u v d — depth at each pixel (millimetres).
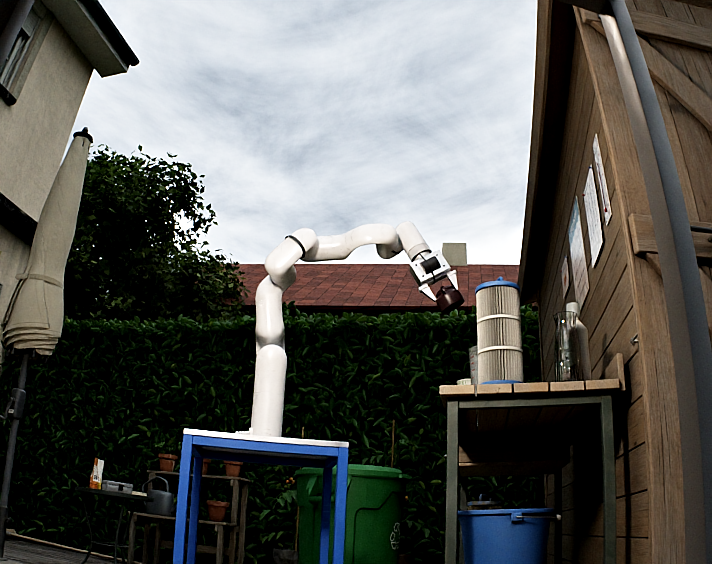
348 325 4822
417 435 4391
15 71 5590
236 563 4228
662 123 492
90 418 4974
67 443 4910
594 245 1987
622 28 535
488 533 1520
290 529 4332
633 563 1387
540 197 3026
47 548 4112
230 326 4975
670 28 1524
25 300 2712
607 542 1375
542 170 2794
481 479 4194
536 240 3476
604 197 1780
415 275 1954
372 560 2728
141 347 5192
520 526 1504
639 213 1283
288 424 4720
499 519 1517
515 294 1697
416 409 4497
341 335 4956
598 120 1782
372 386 4619
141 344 5145
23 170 5746
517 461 2088
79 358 5256
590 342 2154
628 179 1317
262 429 1788
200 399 4862
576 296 2424
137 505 4651
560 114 2418
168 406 4958
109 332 5336
